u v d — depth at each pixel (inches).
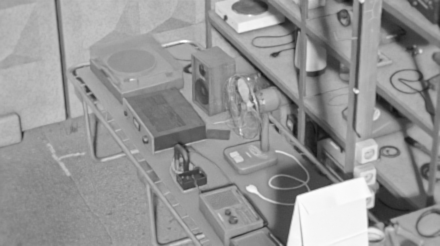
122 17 214.93
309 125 199.78
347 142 141.18
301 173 178.86
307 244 132.20
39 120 218.72
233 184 176.59
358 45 132.35
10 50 207.38
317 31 176.83
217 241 164.61
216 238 165.21
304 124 190.93
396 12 154.52
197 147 185.54
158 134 182.74
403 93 160.61
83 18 212.24
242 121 178.64
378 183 181.07
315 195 130.74
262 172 179.24
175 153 178.84
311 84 191.25
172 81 199.05
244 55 221.55
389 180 167.41
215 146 185.72
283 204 171.83
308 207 129.96
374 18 131.08
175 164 178.67
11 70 210.91
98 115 194.62
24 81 213.22
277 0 186.65
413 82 163.17
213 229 166.68
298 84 191.31
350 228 134.41
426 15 150.05
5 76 210.95
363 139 139.46
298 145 185.94
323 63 193.05
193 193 174.73
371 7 130.10
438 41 147.04
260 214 167.66
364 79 134.86
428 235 143.40
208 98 192.43
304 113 189.77
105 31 214.60
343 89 189.71
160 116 187.37
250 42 204.14
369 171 140.64
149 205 183.35
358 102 136.27
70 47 214.10
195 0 221.40
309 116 199.21
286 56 199.58
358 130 138.37
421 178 167.65
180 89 201.36
